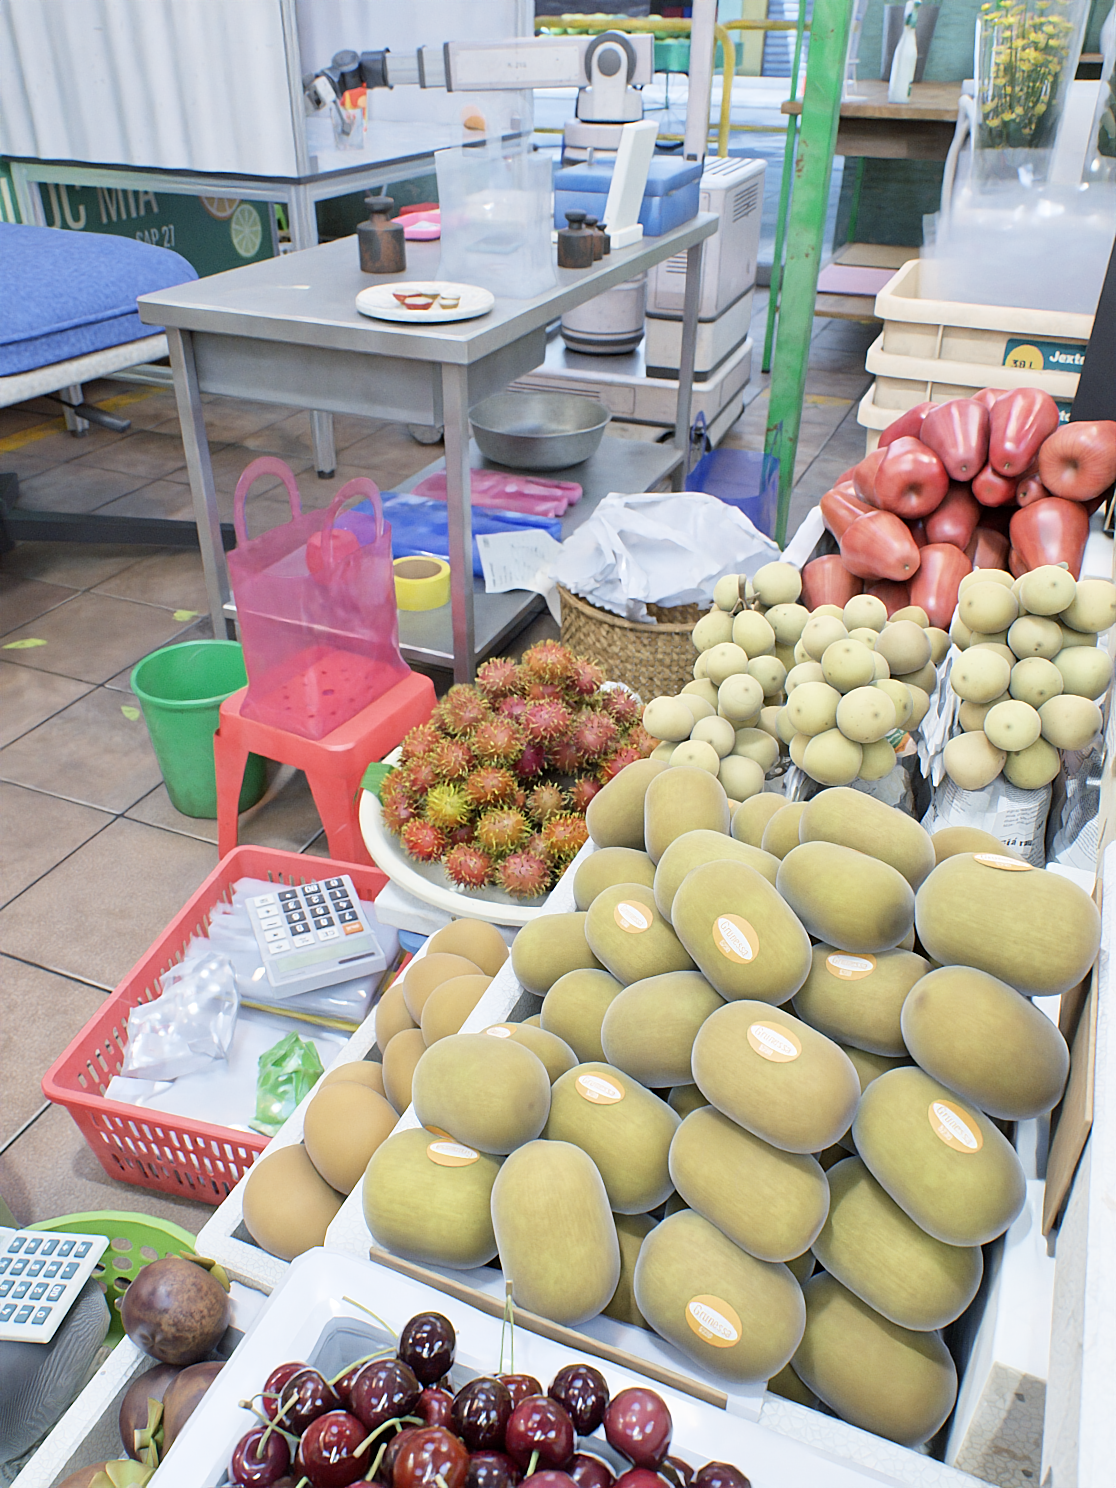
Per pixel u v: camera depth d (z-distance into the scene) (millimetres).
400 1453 371
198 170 2695
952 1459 466
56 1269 986
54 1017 1415
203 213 3653
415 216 2099
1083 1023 474
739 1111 485
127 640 2241
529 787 1190
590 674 1191
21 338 1935
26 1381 921
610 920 613
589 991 608
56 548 2607
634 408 2959
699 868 539
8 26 2692
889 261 4400
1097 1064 444
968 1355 493
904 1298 471
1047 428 1082
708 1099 500
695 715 823
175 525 2539
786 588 907
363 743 1494
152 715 1659
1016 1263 457
